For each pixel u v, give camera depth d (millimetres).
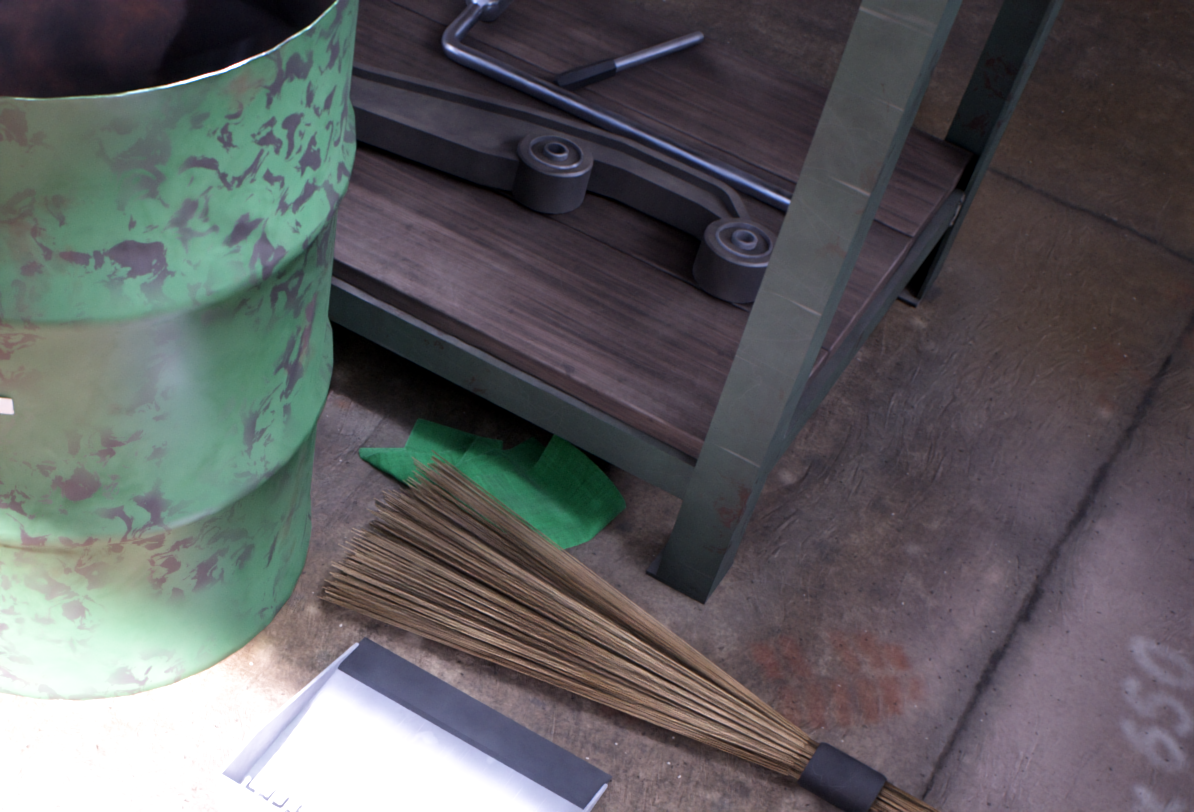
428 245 1491
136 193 987
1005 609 1527
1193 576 1572
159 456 1177
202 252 1048
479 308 1450
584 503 1531
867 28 1051
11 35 1310
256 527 1320
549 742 1399
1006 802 1406
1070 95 2001
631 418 1410
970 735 1443
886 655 1484
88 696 1378
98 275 1028
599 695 1400
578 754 1395
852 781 1353
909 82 1060
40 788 1332
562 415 1440
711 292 1477
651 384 1416
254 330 1138
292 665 1420
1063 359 1727
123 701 1385
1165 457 1660
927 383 1687
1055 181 1899
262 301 1123
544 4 1720
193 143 977
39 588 1267
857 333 1510
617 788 1380
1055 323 1759
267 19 1255
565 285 1477
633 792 1379
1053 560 1567
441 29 1679
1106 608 1539
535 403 1448
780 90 1673
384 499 1464
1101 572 1564
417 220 1509
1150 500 1623
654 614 1486
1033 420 1671
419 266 1474
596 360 1427
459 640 1407
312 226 1107
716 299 1485
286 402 1240
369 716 1393
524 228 1516
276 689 1405
